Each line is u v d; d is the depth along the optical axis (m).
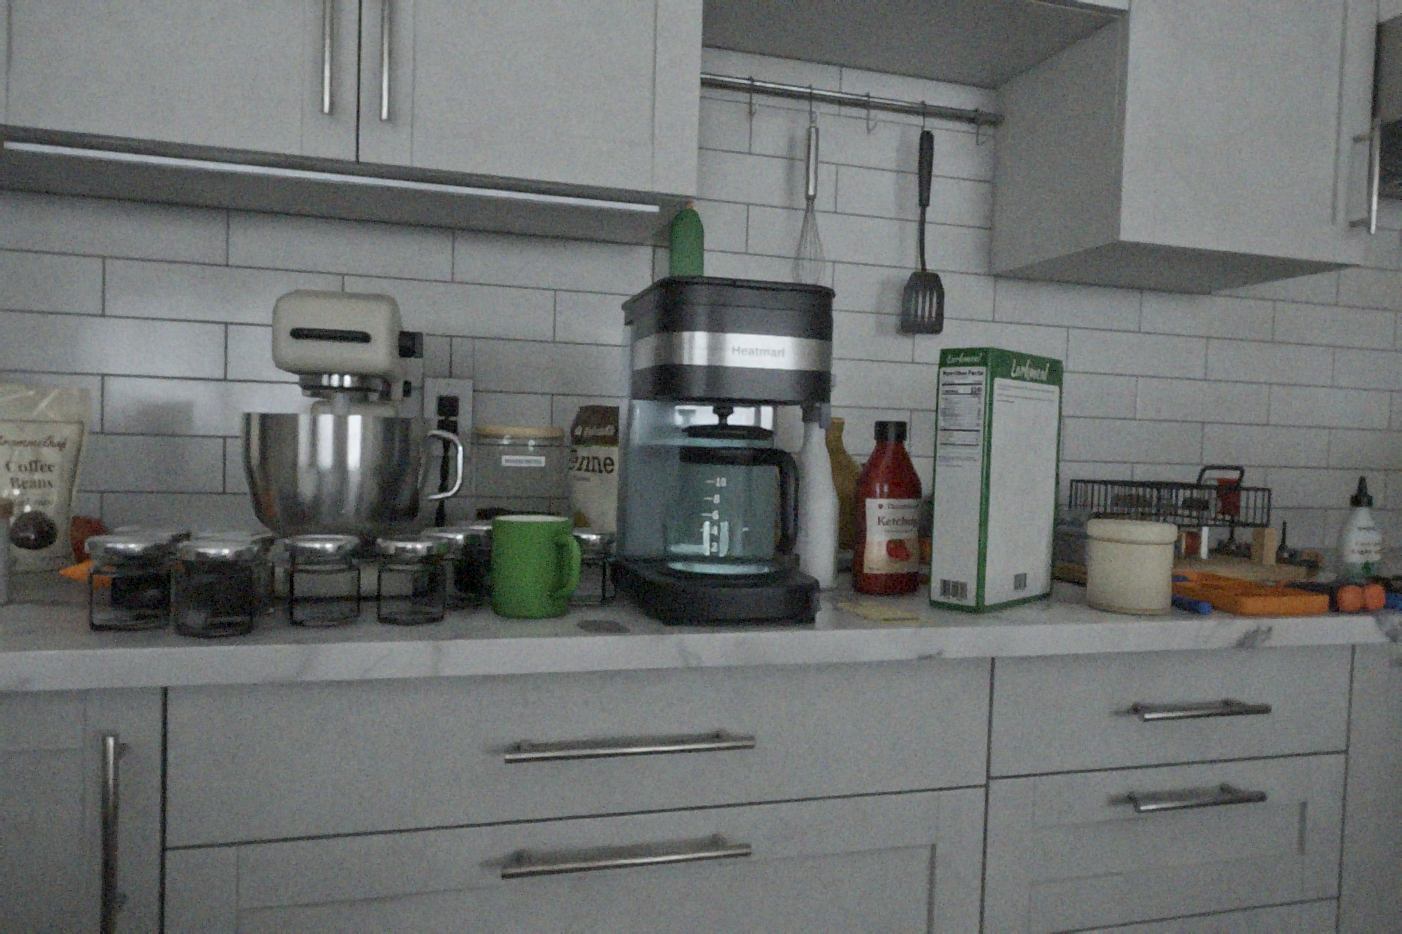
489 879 0.916
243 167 1.131
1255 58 1.455
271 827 0.860
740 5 1.403
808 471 1.212
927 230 1.670
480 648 0.860
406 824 0.892
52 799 0.820
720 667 0.969
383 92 1.074
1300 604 1.135
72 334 1.324
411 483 1.076
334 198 1.290
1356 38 1.494
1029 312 1.733
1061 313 1.751
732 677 0.973
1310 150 1.491
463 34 1.142
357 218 1.410
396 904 0.902
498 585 0.966
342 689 0.872
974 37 1.487
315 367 1.019
